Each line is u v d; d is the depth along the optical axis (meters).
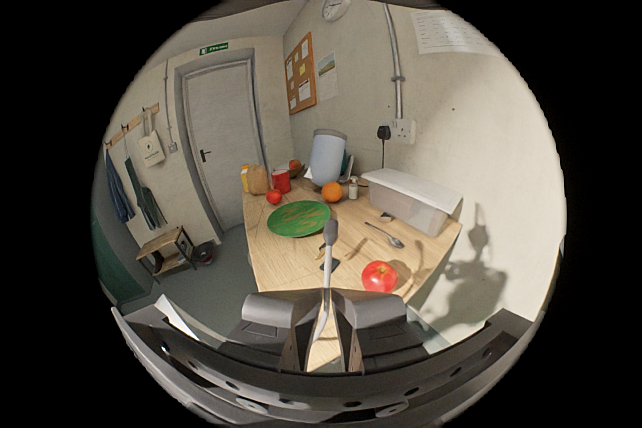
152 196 0.785
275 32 0.665
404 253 0.314
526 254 0.162
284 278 0.284
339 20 0.331
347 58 0.470
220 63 0.761
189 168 1.018
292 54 0.781
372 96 0.493
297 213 0.486
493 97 0.140
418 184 0.375
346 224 0.428
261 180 0.621
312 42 0.563
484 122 0.204
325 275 0.107
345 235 0.388
